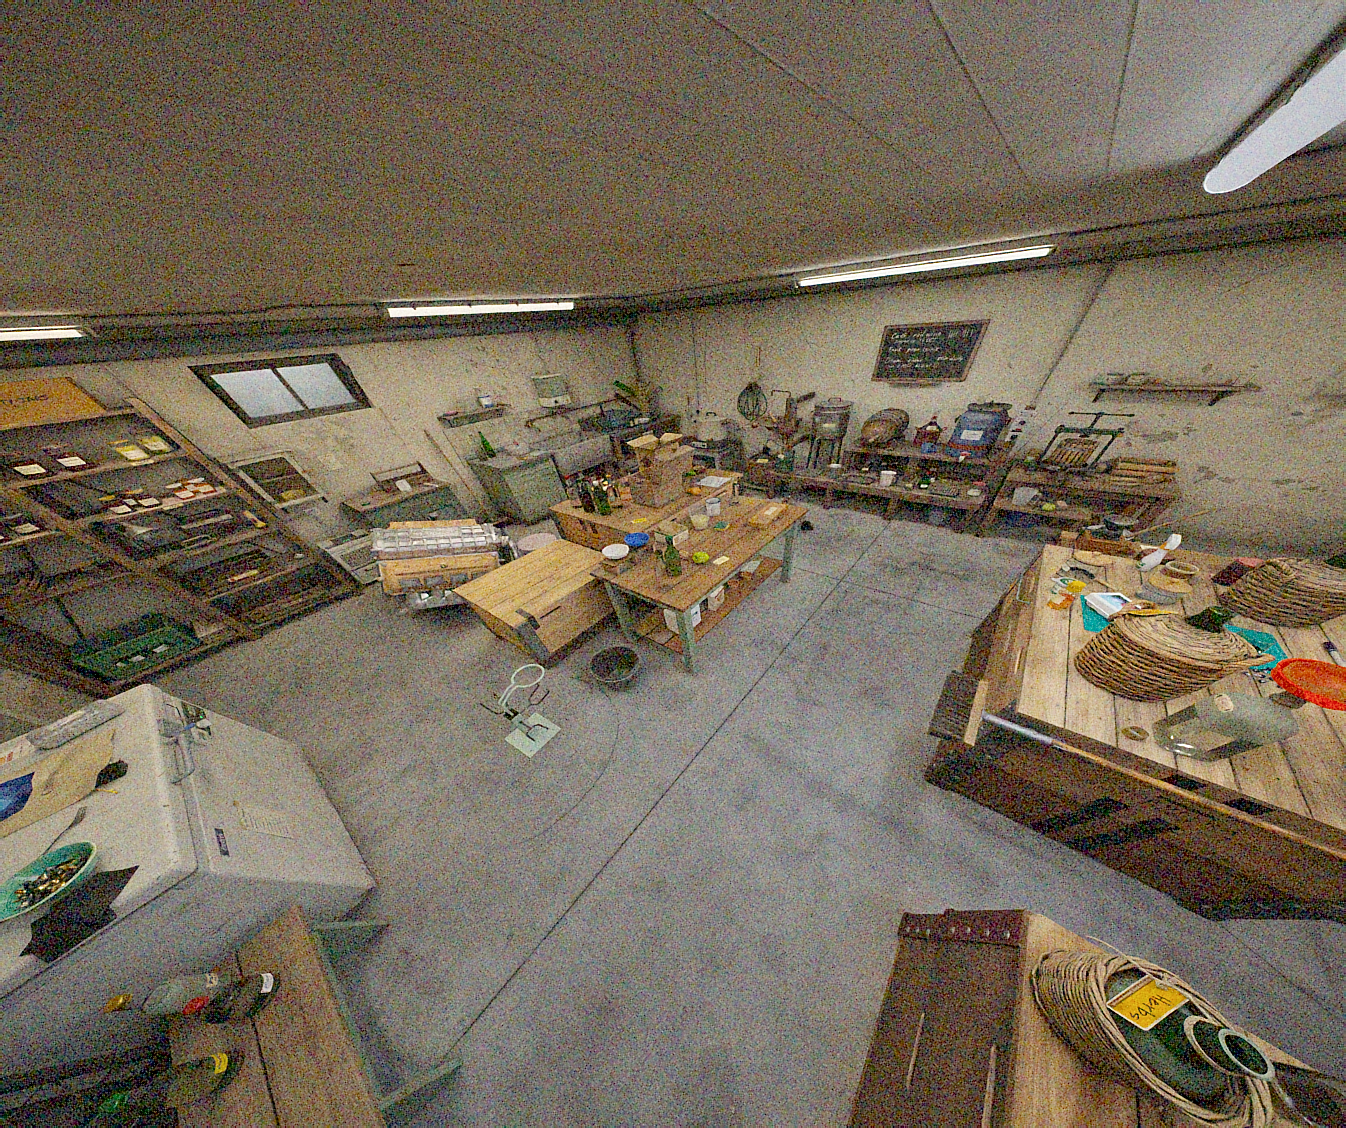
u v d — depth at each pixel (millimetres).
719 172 618
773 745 1792
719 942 1240
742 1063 1036
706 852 1452
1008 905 1263
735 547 2056
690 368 4475
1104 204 1129
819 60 363
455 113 396
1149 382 2580
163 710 1363
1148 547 1798
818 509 3878
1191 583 1466
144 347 2095
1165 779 952
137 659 2407
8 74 294
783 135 509
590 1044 1083
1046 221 1324
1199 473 2730
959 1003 778
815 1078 1007
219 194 536
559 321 3754
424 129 420
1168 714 1032
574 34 305
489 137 449
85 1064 831
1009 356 2881
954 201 938
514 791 1702
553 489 4034
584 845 1503
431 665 2409
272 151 437
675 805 1602
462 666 2381
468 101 378
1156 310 2370
